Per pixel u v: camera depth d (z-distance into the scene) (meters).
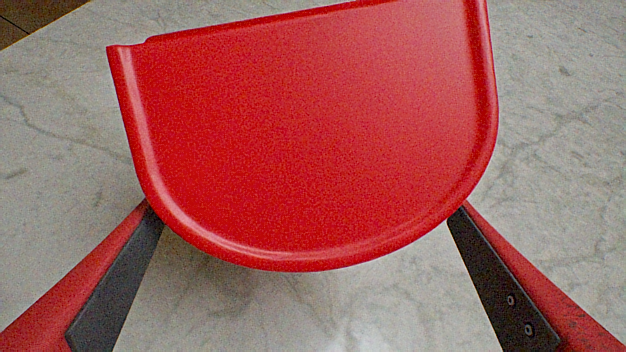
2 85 0.272
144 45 0.108
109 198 0.236
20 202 0.229
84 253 0.218
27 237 0.219
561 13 0.397
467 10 0.113
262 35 0.110
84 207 0.232
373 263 0.234
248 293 0.216
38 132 0.255
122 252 0.105
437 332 0.217
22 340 0.077
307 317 0.213
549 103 0.324
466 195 0.119
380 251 0.119
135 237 0.113
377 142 0.116
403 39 0.113
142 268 0.119
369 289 0.225
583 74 0.349
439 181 0.119
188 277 0.217
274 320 0.210
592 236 0.261
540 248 0.252
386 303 0.222
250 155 0.114
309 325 0.211
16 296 0.202
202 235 0.115
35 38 0.298
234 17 0.337
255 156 0.114
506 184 0.275
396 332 0.214
